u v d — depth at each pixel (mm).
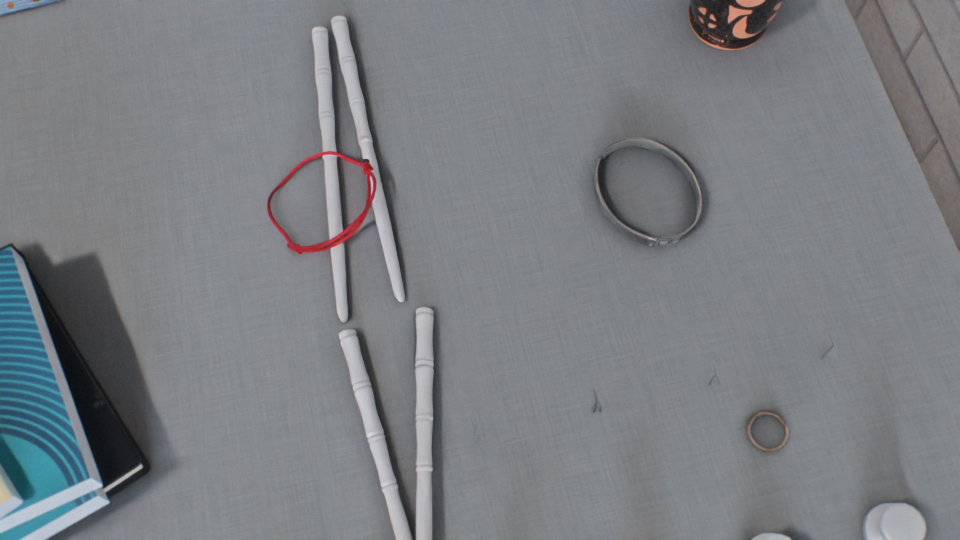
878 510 511
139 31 633
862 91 610
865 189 585
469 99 611
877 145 596
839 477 524
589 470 527
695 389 543
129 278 571
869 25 1349
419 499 512
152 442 536
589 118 605
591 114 606
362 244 577
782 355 549
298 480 527
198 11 638
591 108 608
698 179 589
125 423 540
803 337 553
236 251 576
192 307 564
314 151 600
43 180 595
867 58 618
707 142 598
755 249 572
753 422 536
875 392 541
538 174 592
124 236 581
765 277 566
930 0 1198
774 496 521
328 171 586
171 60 625
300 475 528
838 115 604
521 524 518
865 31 1362
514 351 552
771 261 570
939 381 543
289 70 621
